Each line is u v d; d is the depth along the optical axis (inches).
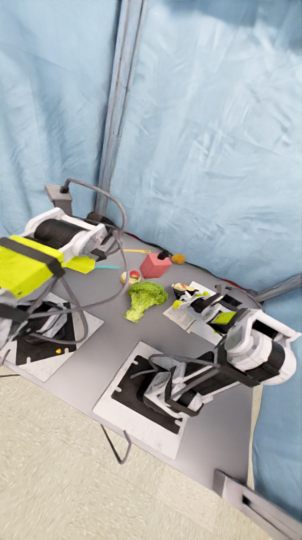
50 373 15.66
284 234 23.44
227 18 14.01
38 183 20.93
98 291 23.84
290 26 13.15
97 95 18.61
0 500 26.28
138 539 27.24
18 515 25.83
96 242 10.49
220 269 32.60
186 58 16.28
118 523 27.75
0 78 12.77
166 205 27.90
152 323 22.67
